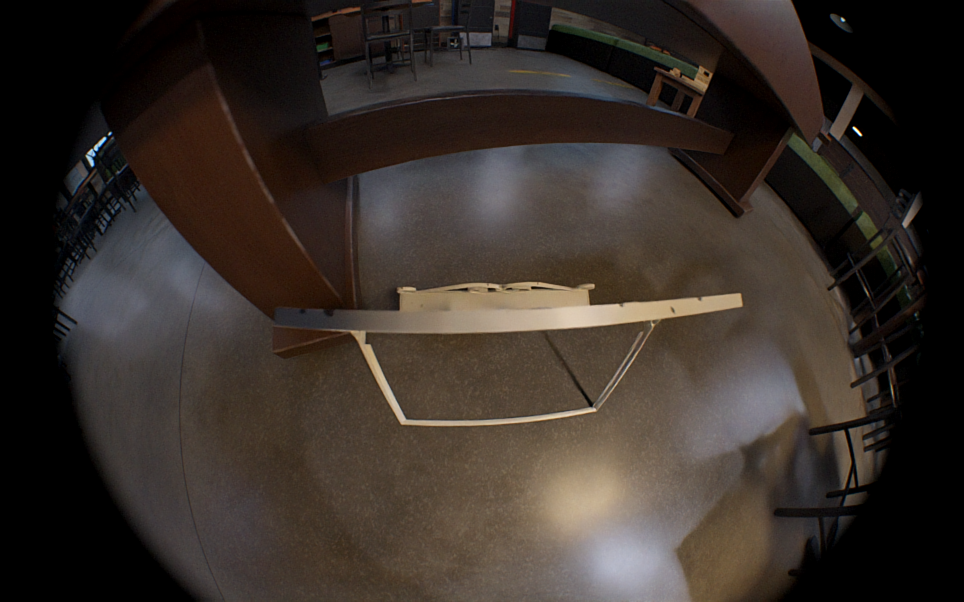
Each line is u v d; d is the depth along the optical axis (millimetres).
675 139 710
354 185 718
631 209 826
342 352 487
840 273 818
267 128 218
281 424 373
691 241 768
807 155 924
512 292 504
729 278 684
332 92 1641
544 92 483
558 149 1025
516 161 931
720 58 281
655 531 282
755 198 1161
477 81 1672
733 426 398
